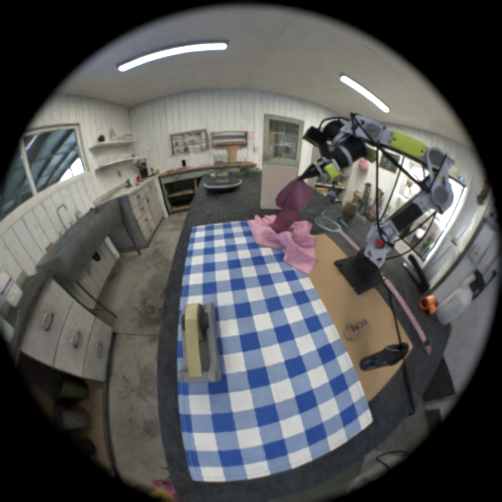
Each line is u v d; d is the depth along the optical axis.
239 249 0.422
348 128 0.179
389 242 0.229
